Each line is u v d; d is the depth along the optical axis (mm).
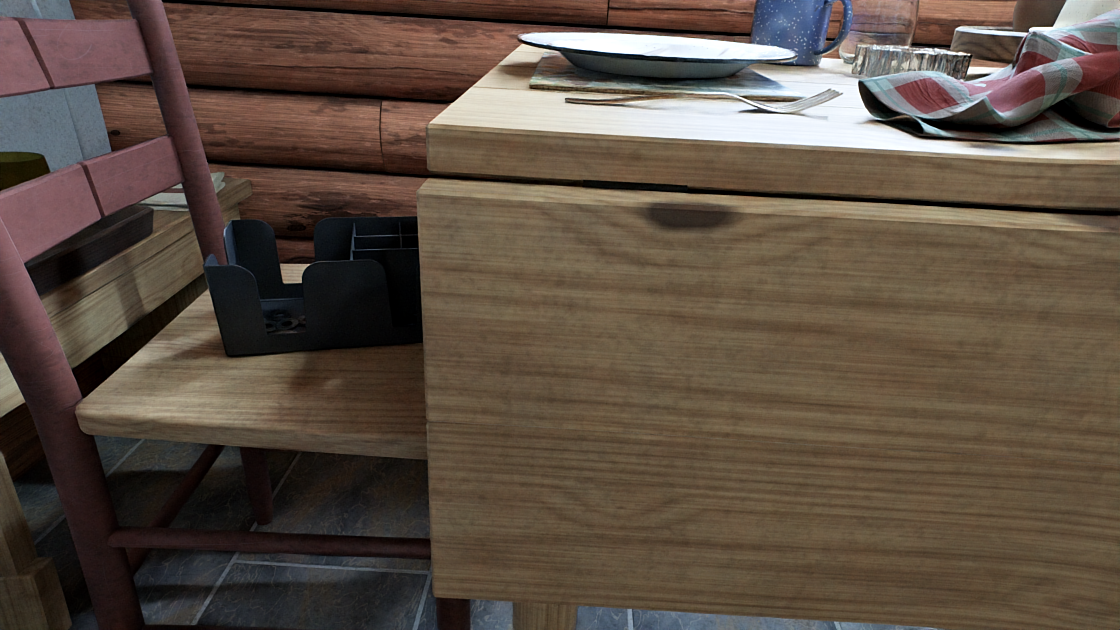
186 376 685
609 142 380
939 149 386
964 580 468
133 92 1358
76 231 689
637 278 382
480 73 1305
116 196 755
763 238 370
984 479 433
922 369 401
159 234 1049
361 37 1289
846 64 865
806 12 775
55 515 1121
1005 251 370
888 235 368
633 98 474
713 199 377
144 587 998
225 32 1291
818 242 370
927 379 404
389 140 1365
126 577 722
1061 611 476
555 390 415
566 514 455
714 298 386
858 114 489
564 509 453
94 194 727
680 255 376
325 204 1423
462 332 400
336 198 1419
